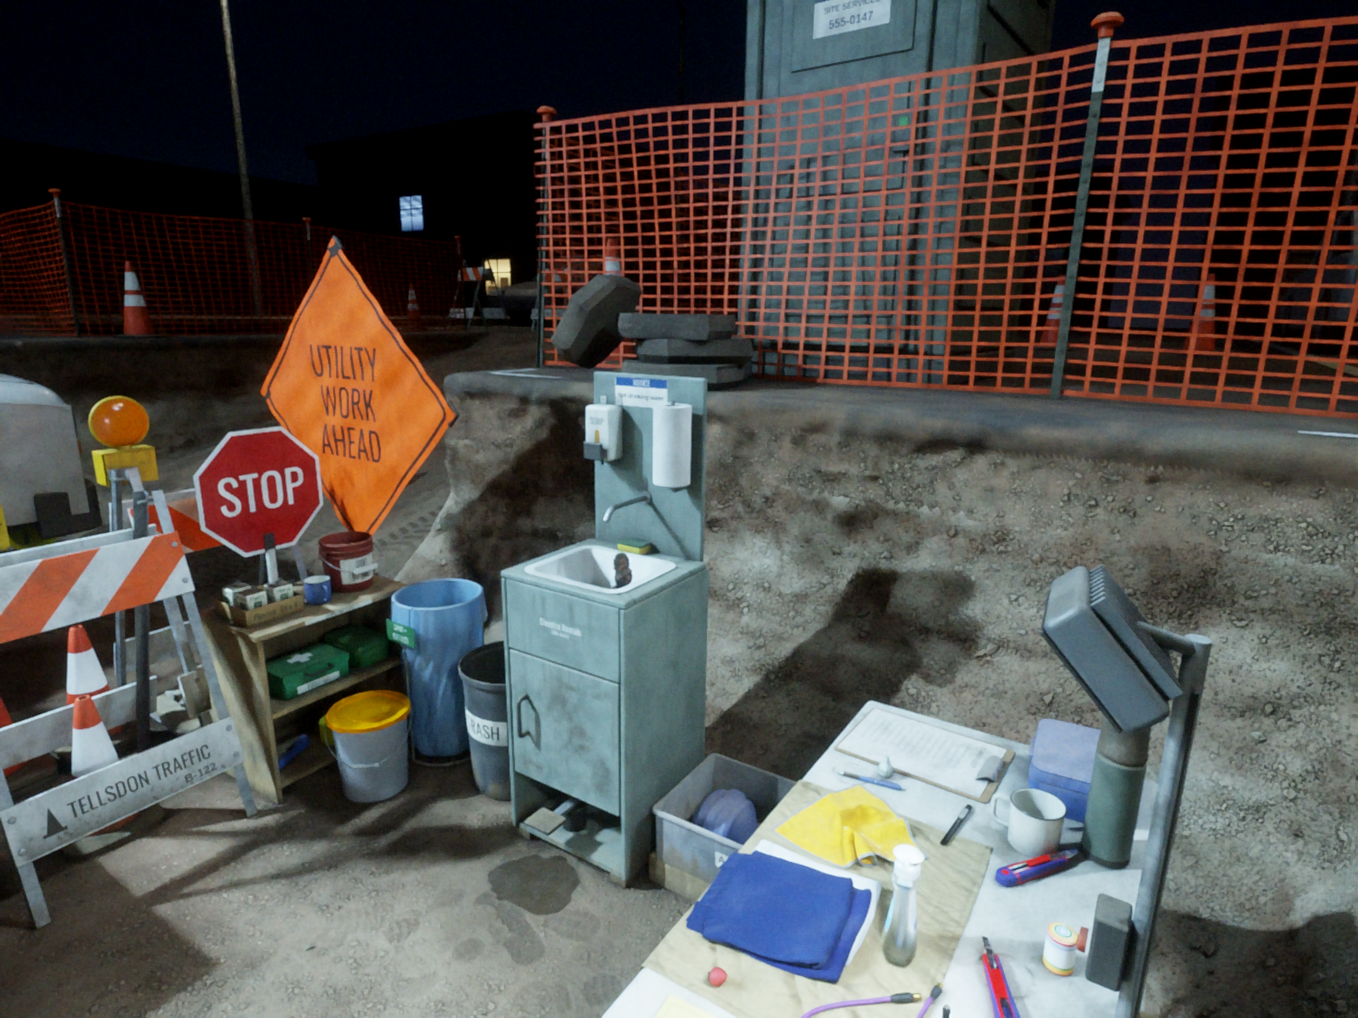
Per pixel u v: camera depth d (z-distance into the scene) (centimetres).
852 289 328.9
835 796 147.8
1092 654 55.9
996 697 245.0
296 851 240.5
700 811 228.9
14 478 371.8
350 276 301.8
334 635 296.2
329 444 329.8
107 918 213.2
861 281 357.1
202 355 774.1
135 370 723.8
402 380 297.1
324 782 275.6
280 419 347.5
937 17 320.1
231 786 272.4
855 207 353.2
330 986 192.9
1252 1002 174.4
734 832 224.0
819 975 107.1
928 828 140.2
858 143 346.0
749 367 350.4
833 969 107.4
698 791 243.5
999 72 337.5
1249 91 246.4
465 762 288.8
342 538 296.7
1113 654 55.3
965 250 300.4
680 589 226.6
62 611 221.4
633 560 240.7
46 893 221.8
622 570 227.7
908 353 354.7
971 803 147.8
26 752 253.1
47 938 206.1
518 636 228.6
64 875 228.9
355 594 284.7
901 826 137.8
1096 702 56.7
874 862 129.5
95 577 229.0
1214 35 248.6
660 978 108.0
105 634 396.9
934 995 104.8
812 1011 102.3
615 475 250.4
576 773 226.7
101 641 388.5
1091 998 105.8
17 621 213.0
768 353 393.9
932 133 329.7
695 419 229.6
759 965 110.2
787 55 359.0
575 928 212.0
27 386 381.6
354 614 314.9
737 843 207.8
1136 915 68.1
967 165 324.9
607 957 202.7
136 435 287.0
